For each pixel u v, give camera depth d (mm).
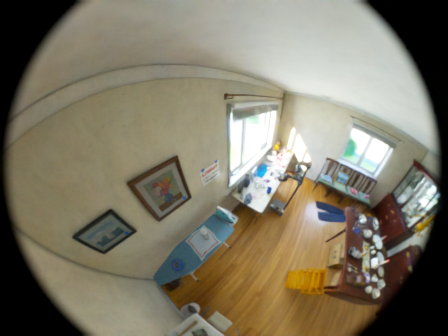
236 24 157
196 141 895
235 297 938
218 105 915
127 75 320
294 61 363
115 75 273
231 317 668
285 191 2629
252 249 1591
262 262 1372
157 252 958
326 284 717
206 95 775
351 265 482
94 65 141
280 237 1695
